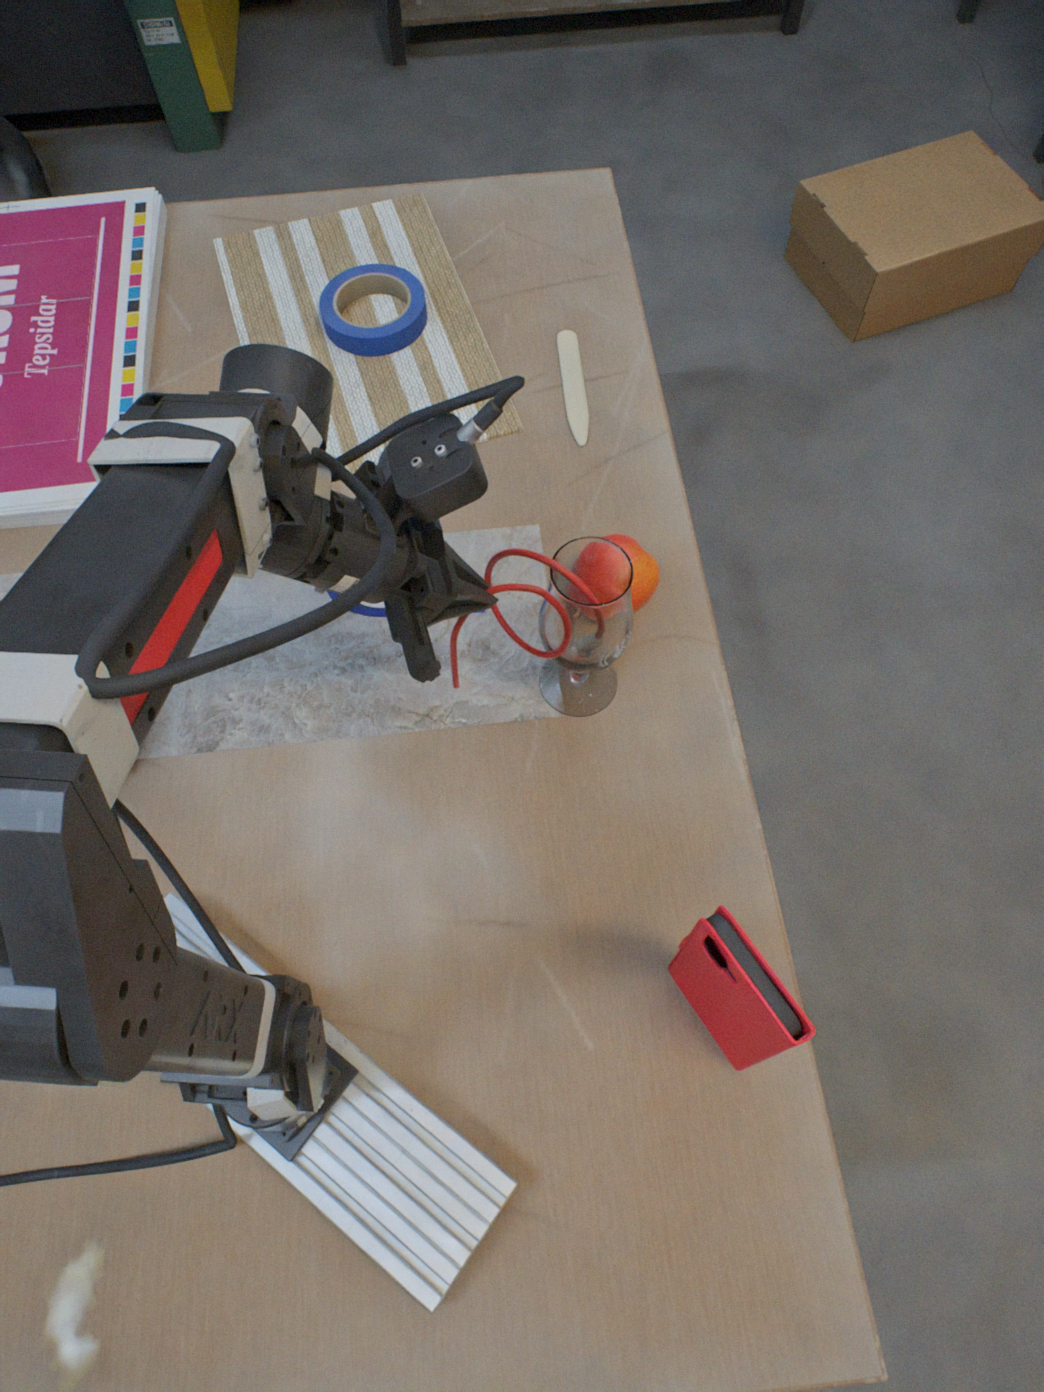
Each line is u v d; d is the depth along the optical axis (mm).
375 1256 591
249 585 858
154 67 2327
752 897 720
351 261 1047
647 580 781
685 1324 597
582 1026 680
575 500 896
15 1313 606
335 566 532
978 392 2085
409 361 976
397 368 972
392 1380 587
